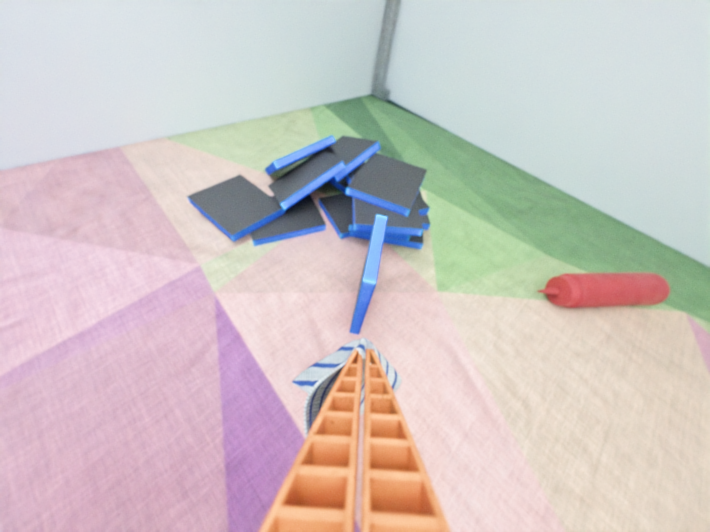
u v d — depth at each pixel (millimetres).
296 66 646
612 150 543
